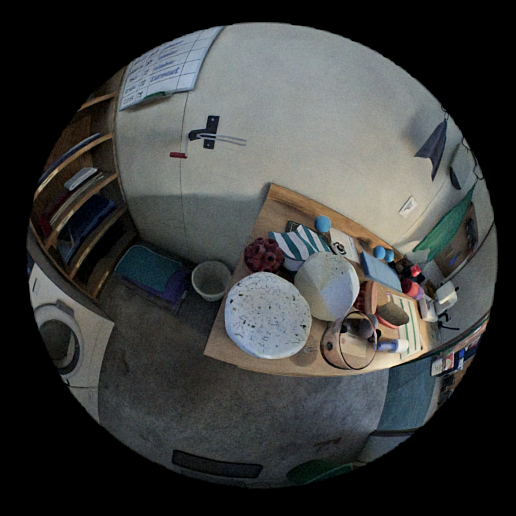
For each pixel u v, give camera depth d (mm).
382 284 472
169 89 209
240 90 263
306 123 334
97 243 676
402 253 600
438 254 451
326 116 293
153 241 1095
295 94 254
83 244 468
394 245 585
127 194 712
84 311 325
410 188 348
